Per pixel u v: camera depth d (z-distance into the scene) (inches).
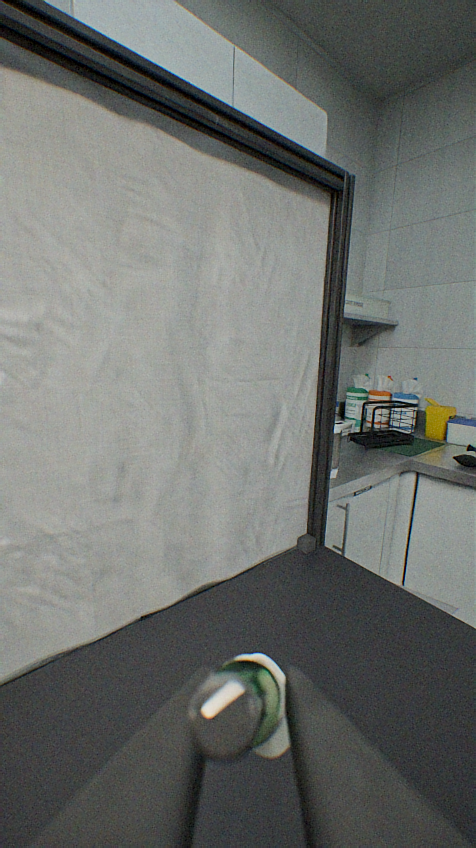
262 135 20.03
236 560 26.14
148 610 22.32
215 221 20.57
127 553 20.67
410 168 69.29
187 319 20.45
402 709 16.84
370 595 24.70
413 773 14.28
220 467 23.90
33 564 17.72
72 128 15.36
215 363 22.30
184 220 19.26
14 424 16.13
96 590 19.73
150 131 17.35
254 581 25.78
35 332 15.95
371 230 76.55
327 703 3.53
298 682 3.94
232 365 22.90
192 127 18.30
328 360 27.14
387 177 72.79
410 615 22.93
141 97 16.27
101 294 17.25
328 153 65.30
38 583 18.03
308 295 26.22
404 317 73.26
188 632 20.97
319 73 60.64
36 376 16.29
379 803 2.38
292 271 24.90
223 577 25.73
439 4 51.76
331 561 28.56
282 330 25.34
